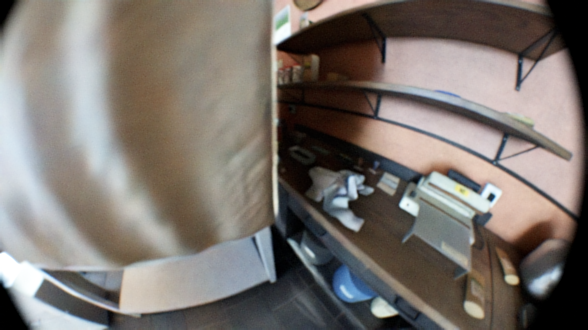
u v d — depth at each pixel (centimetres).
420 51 30.1
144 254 14.6
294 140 100.6
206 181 16.5
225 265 62.1
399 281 16.1
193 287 44.9
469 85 16.8
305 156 75.1
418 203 31.1
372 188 49.6
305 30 51.6
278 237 104.0
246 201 21.0
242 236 24.1
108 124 6.7
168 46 8.3
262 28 11.7
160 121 10.9
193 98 12.0
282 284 67.3
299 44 72.2
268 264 46.2
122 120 7.7
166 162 12.6
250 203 21.7
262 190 22.0
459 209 21.0
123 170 9.0
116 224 10.4
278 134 84.0
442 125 32.2
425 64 30.8
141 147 10.0
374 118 61.8
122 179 9.2
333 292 51.1
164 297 33.1
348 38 53.3
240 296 57.5
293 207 62.5
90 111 5.1
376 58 49.8
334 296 48.7
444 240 15.9
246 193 20.4
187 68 10.4
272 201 25.2
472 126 19.8
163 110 10.7
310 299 56.4
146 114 9.5
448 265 12.2
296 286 65.7
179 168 14.0
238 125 15.6
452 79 22.7
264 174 20.9
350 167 66.1
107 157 7.6
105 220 9.0
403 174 52.2
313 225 50.3
